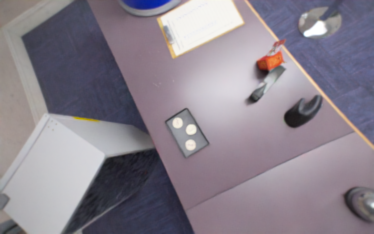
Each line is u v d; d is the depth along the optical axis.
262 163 0.496
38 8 2.016
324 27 1.317
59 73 1.963
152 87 0.627
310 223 0.449
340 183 0.447
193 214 0.520
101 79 1.805
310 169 0.466
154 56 0.646
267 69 0.489
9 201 0.753
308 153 0.473
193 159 0.548
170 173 0.559
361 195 0.412
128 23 0.703
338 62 1.286
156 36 0.659
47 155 0.749
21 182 0.756
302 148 0.478
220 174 0.520
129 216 1.487
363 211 0.404
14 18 2.028
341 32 1.316
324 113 0.479
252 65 0.550
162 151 0.578
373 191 0.412
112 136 0.957
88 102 1.798
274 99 0.516
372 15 1.290
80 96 1.837
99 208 0.872
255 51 0.554
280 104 0.510
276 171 0.484
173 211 1.402
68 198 0.688
